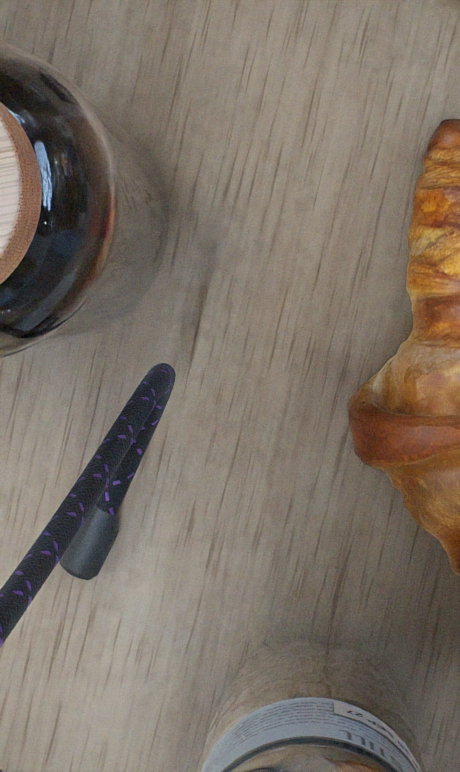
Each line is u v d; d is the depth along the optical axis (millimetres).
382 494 566
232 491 568
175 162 564
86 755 574
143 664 572
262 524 568
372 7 559
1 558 572
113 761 574
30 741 575
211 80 562
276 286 565
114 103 564
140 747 574
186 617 571
